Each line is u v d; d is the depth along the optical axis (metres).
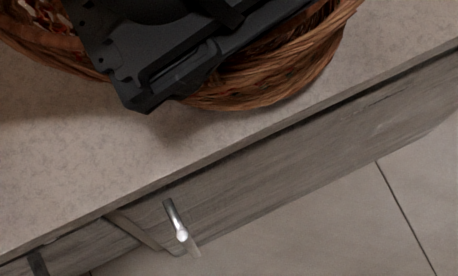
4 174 0.616
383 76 0.655
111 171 0.617
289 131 0.689
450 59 0.727
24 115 0.626
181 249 1.308
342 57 0.638
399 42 0.641
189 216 0.924
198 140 0.623
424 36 0.642
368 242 1.502
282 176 0.988
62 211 0.610
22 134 0.623
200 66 0.332
